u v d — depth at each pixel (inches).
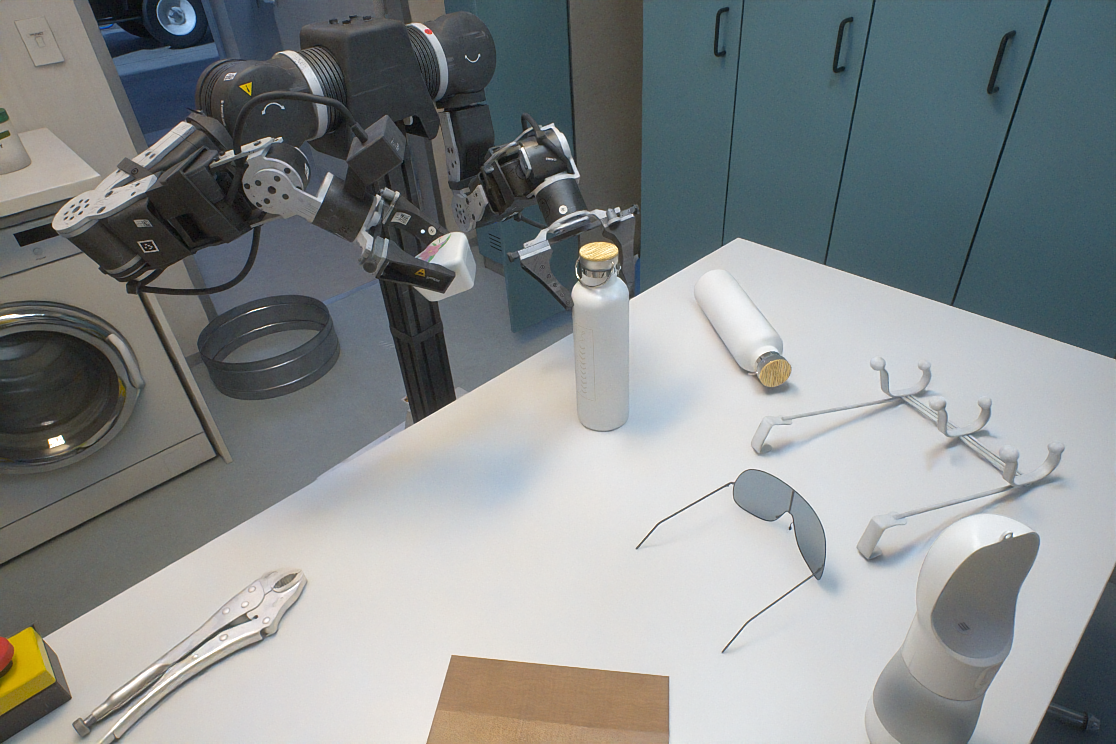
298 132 31.32
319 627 28.11
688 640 26.60
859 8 54.02
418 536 31.77
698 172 73.25
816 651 25.88
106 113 78.91
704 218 75.43
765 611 27.42
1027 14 46.18
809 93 60.19
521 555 30.50
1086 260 49.96
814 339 42.84
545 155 33.18
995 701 23.89
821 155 61.92
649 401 38.84
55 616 64.09
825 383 39.16
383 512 33.15
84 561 69.41
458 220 41.66
